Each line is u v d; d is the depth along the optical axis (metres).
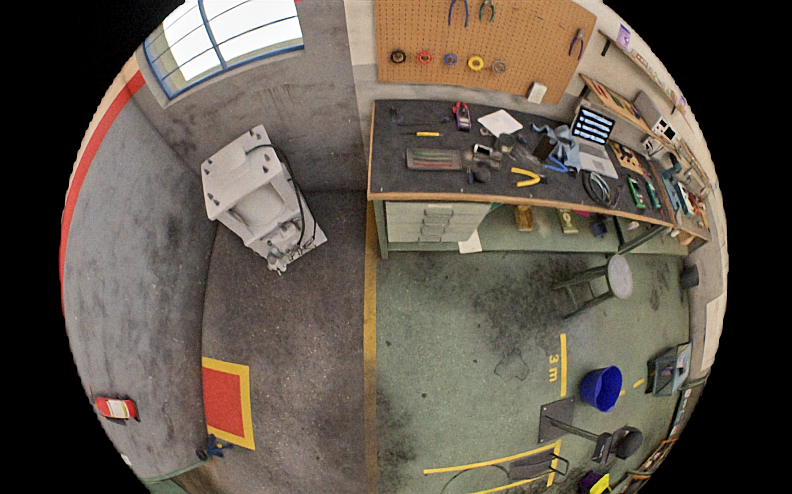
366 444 1.378
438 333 1.611
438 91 1.048
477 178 0.911
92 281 0.520
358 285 1.712
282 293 1.694
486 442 1.363
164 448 0.746
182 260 1.413
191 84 0.796
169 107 0.809
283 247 1.446
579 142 1.022
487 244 1.584
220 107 0.974
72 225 0.284
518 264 1.751
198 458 1.062
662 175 1.040
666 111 0.555
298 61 0.828
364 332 1.616
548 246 1.581
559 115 1.061
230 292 1.692
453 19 0.629
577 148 0.961
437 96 1.080
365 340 1.600
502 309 1.652
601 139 0.985
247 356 1.549
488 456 1.325
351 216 1.870
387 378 1.524
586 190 0.944
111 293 0.693
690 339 1.338
